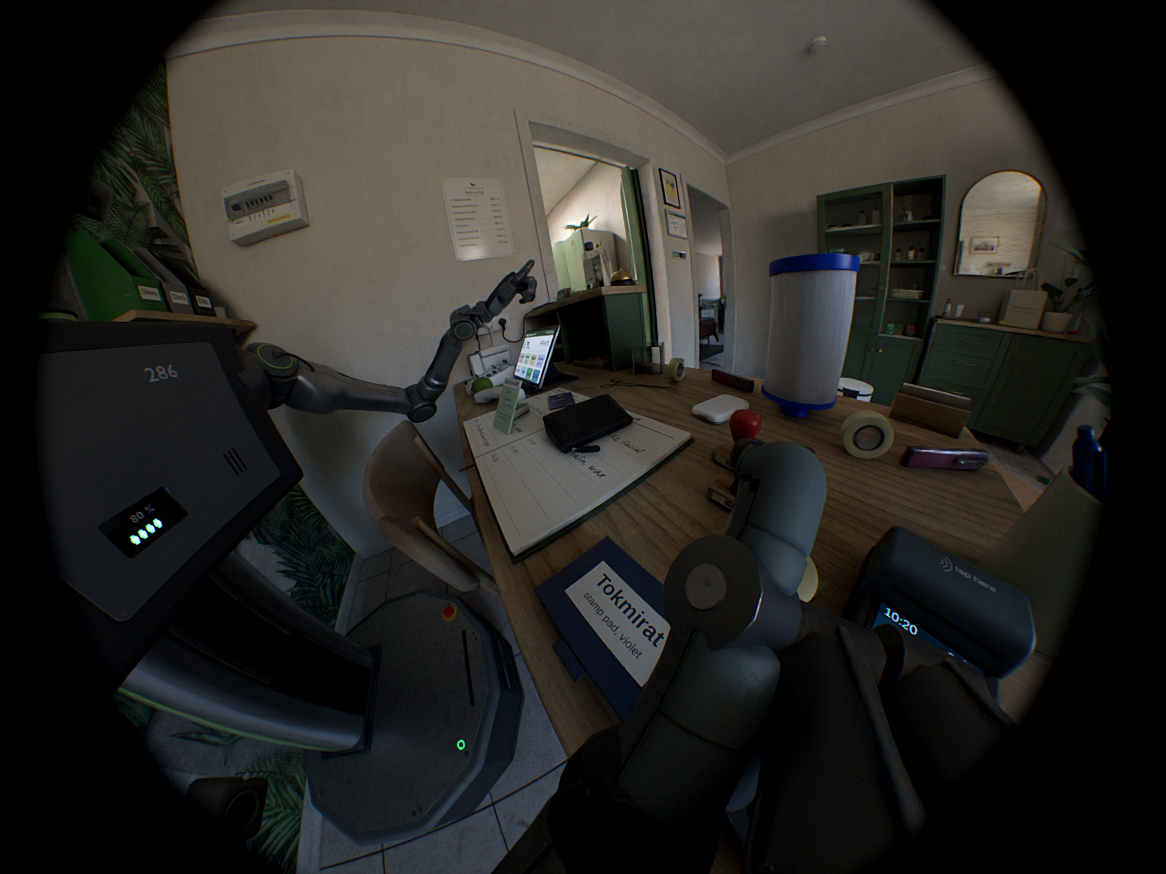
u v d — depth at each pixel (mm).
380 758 163
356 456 831
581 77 726
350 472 827
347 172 486
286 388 275
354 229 588
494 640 454
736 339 2429
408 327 832
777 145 1113
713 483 183
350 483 835
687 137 1242
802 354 216
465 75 512
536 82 659
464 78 518
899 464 133
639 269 1654
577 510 196
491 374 774
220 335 142
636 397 450
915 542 55
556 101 750
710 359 3426
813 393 221
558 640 97
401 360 854
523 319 1100
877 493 122
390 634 415
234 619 125
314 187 441
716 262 6153
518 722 332
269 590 205
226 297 376
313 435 703
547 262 1058
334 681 218
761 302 1999
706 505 181
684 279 1656
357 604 672
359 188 537
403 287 772
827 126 732
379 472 289
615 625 100
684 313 1761
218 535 103
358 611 643
